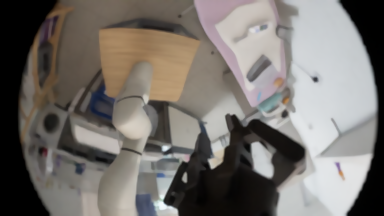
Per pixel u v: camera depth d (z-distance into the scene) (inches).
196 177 3.09
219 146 141.35
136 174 7.79
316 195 24.70
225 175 2.33
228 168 2.51
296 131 43.67
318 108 18.31
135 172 7.76
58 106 34.16
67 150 32.44
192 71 55.90
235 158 2.61
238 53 16.78
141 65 14.46
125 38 11.33
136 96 10.00
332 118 12.54
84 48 24.68
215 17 11.18
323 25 4.48
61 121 34.57
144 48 13.83
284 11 10.40
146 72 14.09
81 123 18.89
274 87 27.49
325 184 16.61
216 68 57.59
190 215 2.17
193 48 16.16
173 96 23.96
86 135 23.21
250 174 2.13
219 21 11.71
